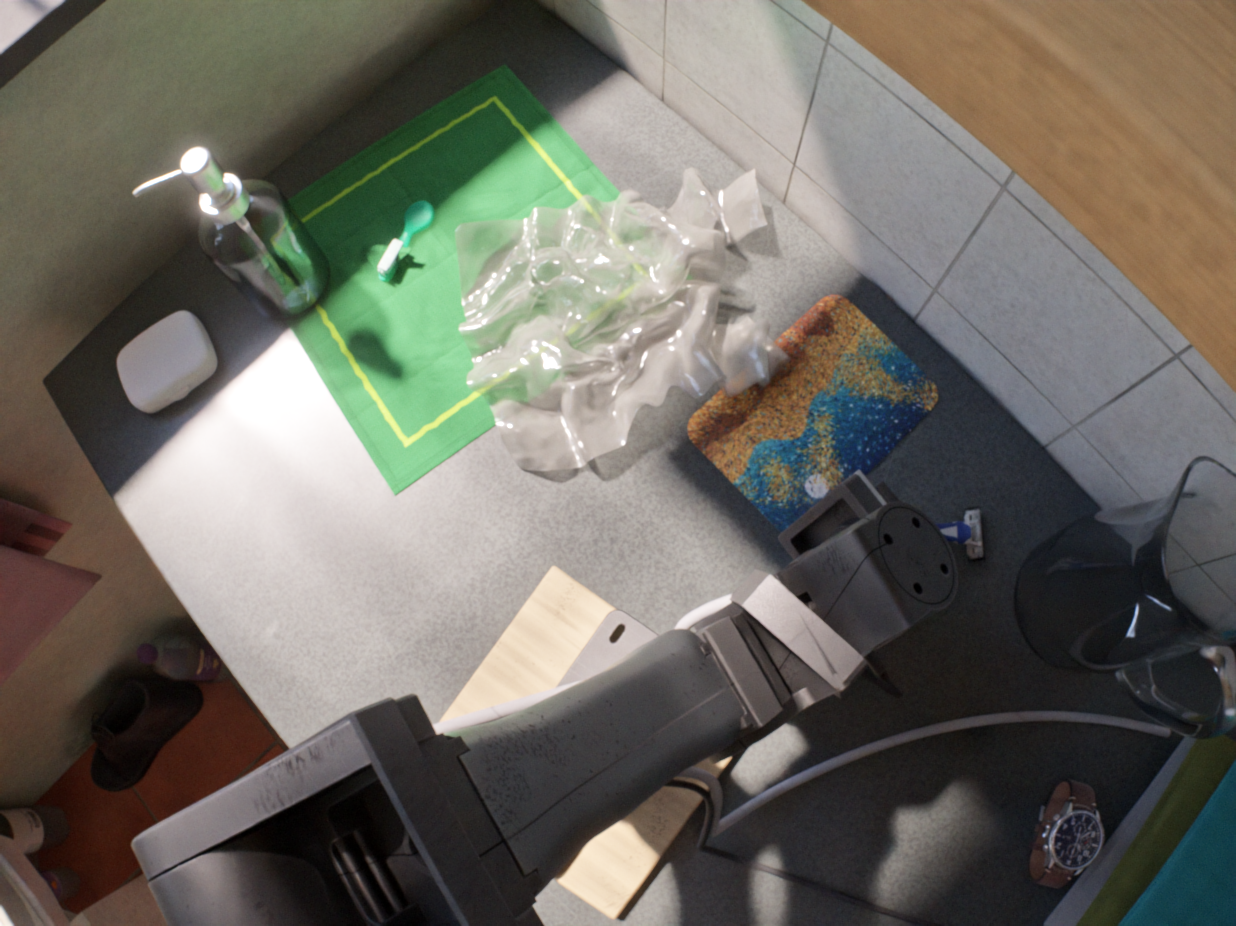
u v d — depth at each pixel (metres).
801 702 0.439
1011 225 0.526
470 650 0.637
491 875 0.235
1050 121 0.078
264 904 0.233
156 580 1.210
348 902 0.256
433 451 0.674
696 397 0.684
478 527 0.660
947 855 0.594
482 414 0.681
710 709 0.374
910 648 0.634
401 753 0.233
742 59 0.623
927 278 0.648
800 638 0.430
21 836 1.218
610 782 0.302
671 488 0.666
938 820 0.601
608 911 0.577
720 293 0.706
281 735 0.621
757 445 0.672
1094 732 0.614
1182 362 0.477
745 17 0.580
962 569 0.648
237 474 0.672
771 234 0.719
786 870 0.594
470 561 0.653
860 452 0.670
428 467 0.671
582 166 0.736
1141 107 0.069
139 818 1.390
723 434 0.675
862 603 0.421
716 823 0.571
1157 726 0.606
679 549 0.654
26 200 0.590
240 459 0.675
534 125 0.748
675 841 0.601
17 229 0.602
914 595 0.414
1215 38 0.072
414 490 0.667
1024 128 0.082
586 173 0.734
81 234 0.665
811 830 0.601
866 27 0.089
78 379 0.695
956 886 0.588
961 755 0.613
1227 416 0.471
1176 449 0.536
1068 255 0.501
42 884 0.774
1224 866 0.518
